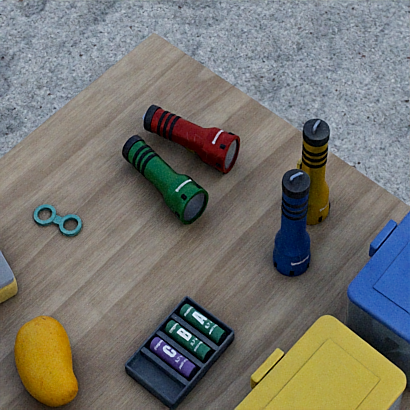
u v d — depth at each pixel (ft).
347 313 4.399
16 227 4.716
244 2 9.454
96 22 9.329
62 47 9.137
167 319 4.342
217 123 5.085
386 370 3.869
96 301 4.462
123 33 9.229
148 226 4.705
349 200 4.774
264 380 3.856
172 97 5.199
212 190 4.826
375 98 8.677
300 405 3.782
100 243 4.652
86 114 5.141
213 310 4.423
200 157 4.874
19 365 4.099
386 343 4.185
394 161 8.246
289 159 4.934
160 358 4.268
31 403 4.162
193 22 9.298
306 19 9.297
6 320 4.409
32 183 4.875
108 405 4.153
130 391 4.191
